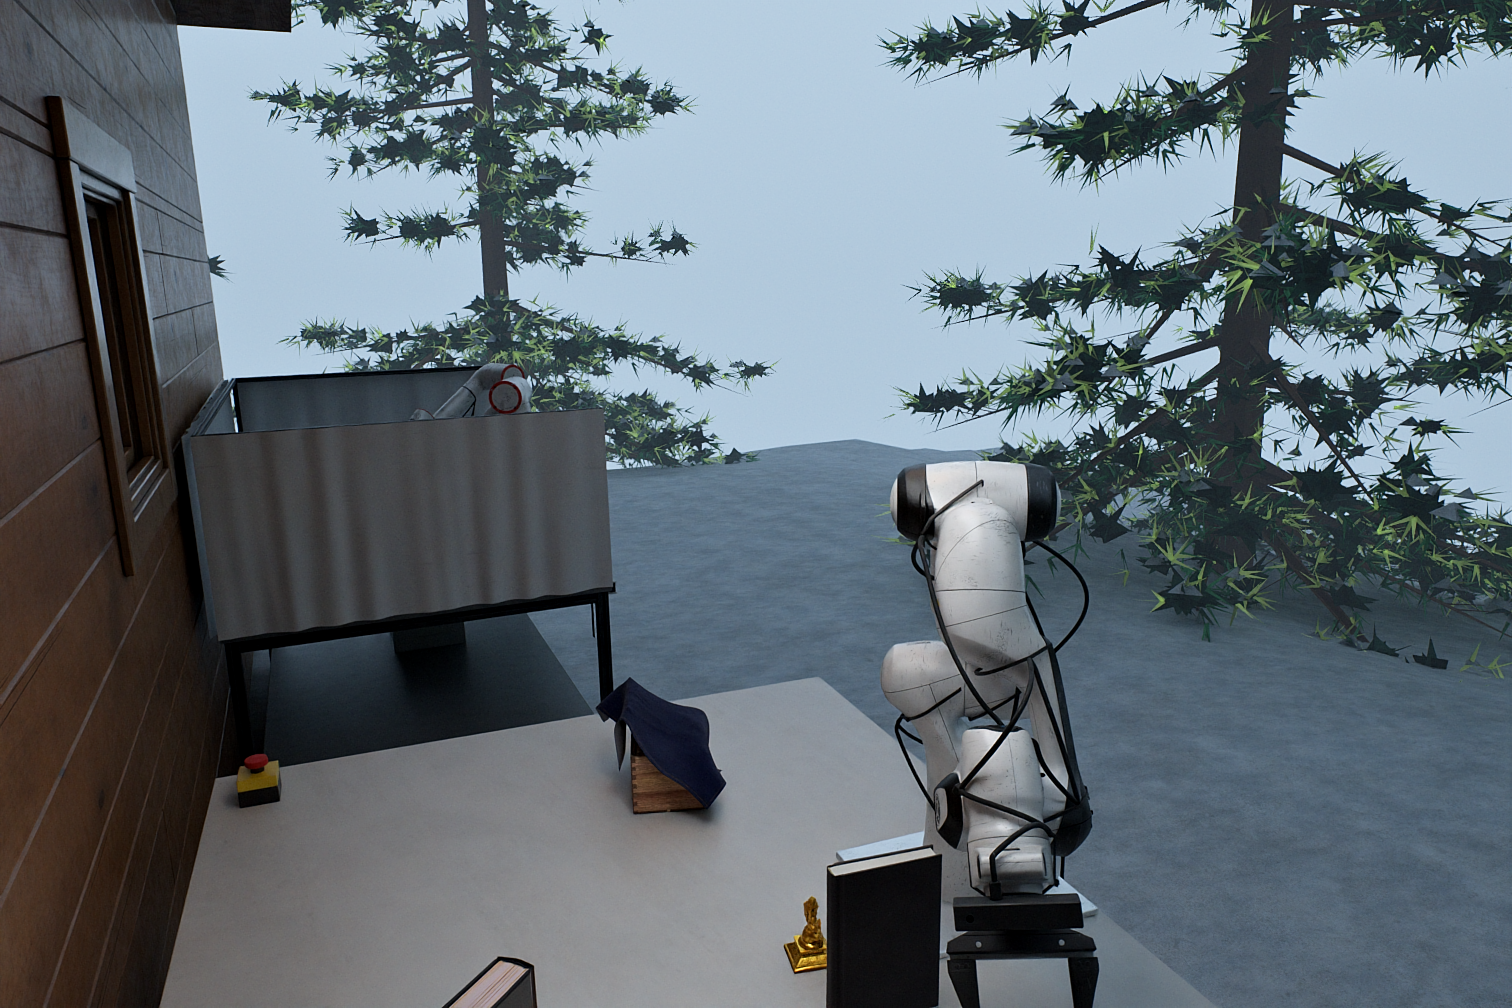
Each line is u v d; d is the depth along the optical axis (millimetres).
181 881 2325
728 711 2313
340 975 1463
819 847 1763
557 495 3372
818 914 1580
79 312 1936
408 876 1701
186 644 2836
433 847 1786
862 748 2123
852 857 1710
